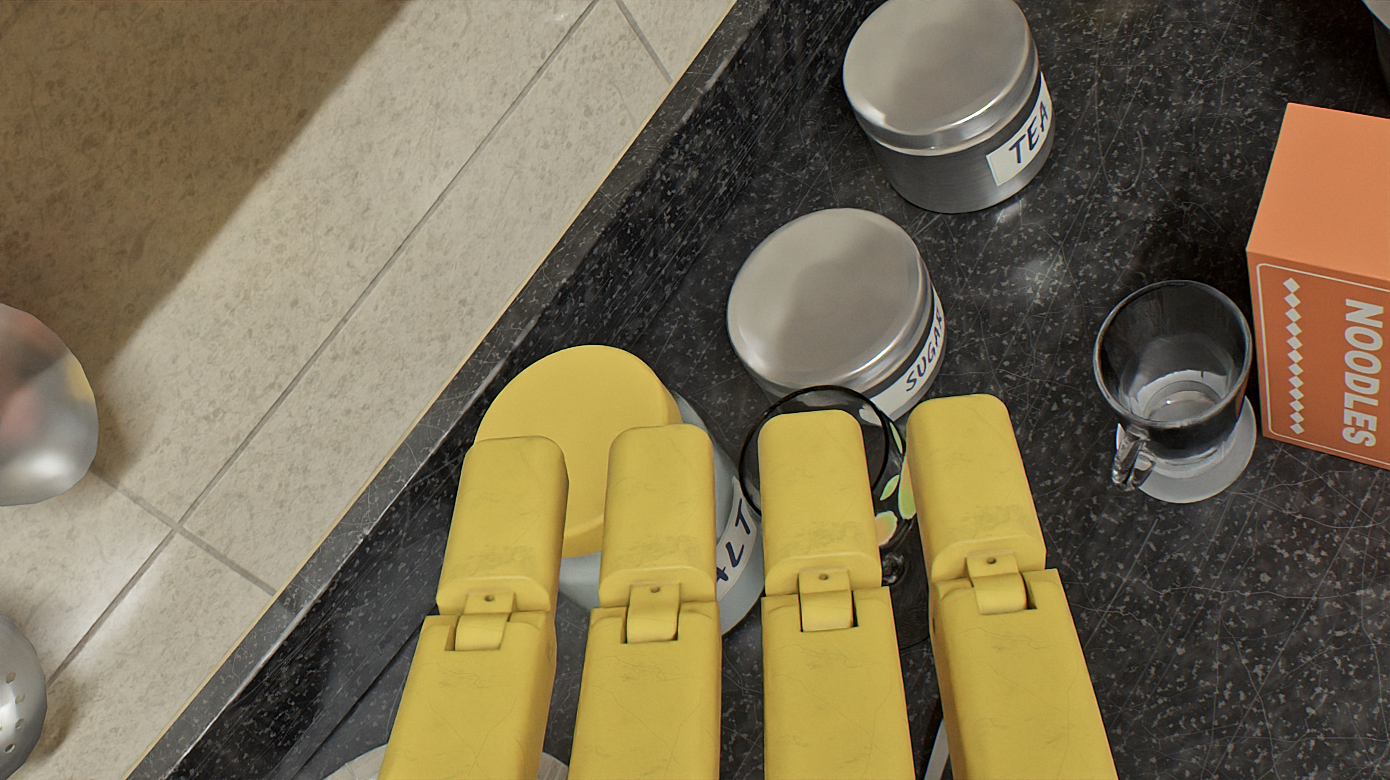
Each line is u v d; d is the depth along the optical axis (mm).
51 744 577
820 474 164
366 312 597
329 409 602
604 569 163
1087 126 576
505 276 635
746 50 649
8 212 495
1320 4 525
